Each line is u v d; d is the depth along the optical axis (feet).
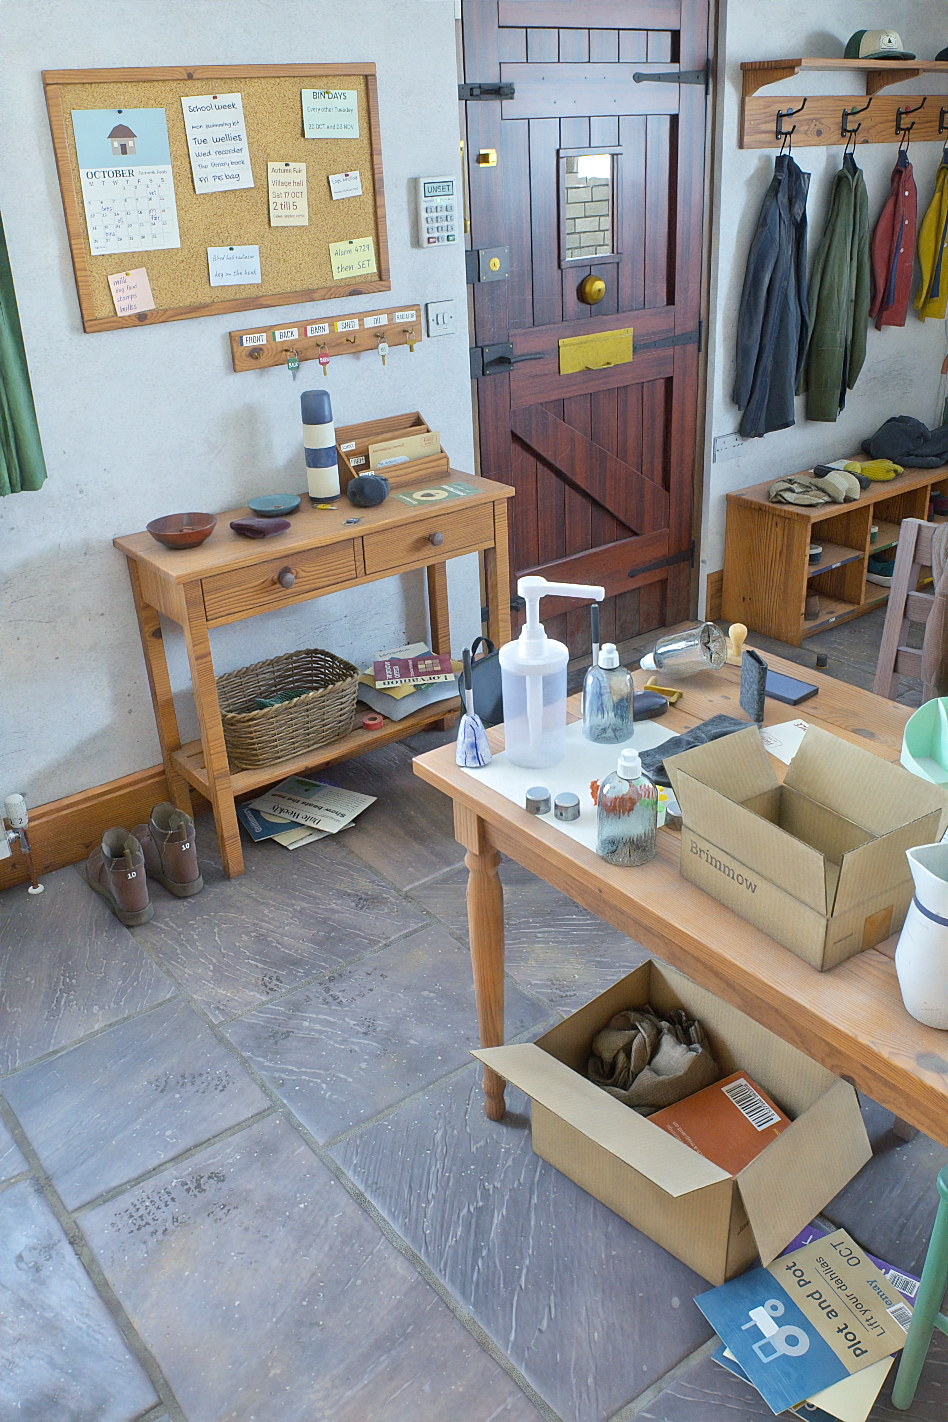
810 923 4.426
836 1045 4.218
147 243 8.532
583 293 11.376
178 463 9.305
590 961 8.439
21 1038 7.938
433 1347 5.781
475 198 10.247
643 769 5.897
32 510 8.722
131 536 9.169
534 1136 6.809
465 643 11.780
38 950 8.802
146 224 8.480
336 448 9.862
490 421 11.169
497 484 10.026
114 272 8.462
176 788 10.042
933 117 13.368
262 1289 6.112
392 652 10.913
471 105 9.912
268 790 10.843
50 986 8.421
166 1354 5.785
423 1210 6.543
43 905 9.322
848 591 13.759
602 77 10.620
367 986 8.301
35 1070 7.652
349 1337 5.846
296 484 10.017
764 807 5.212
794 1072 6.549
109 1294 6.123
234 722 9.270
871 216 13.378
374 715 10.214
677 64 11.087
